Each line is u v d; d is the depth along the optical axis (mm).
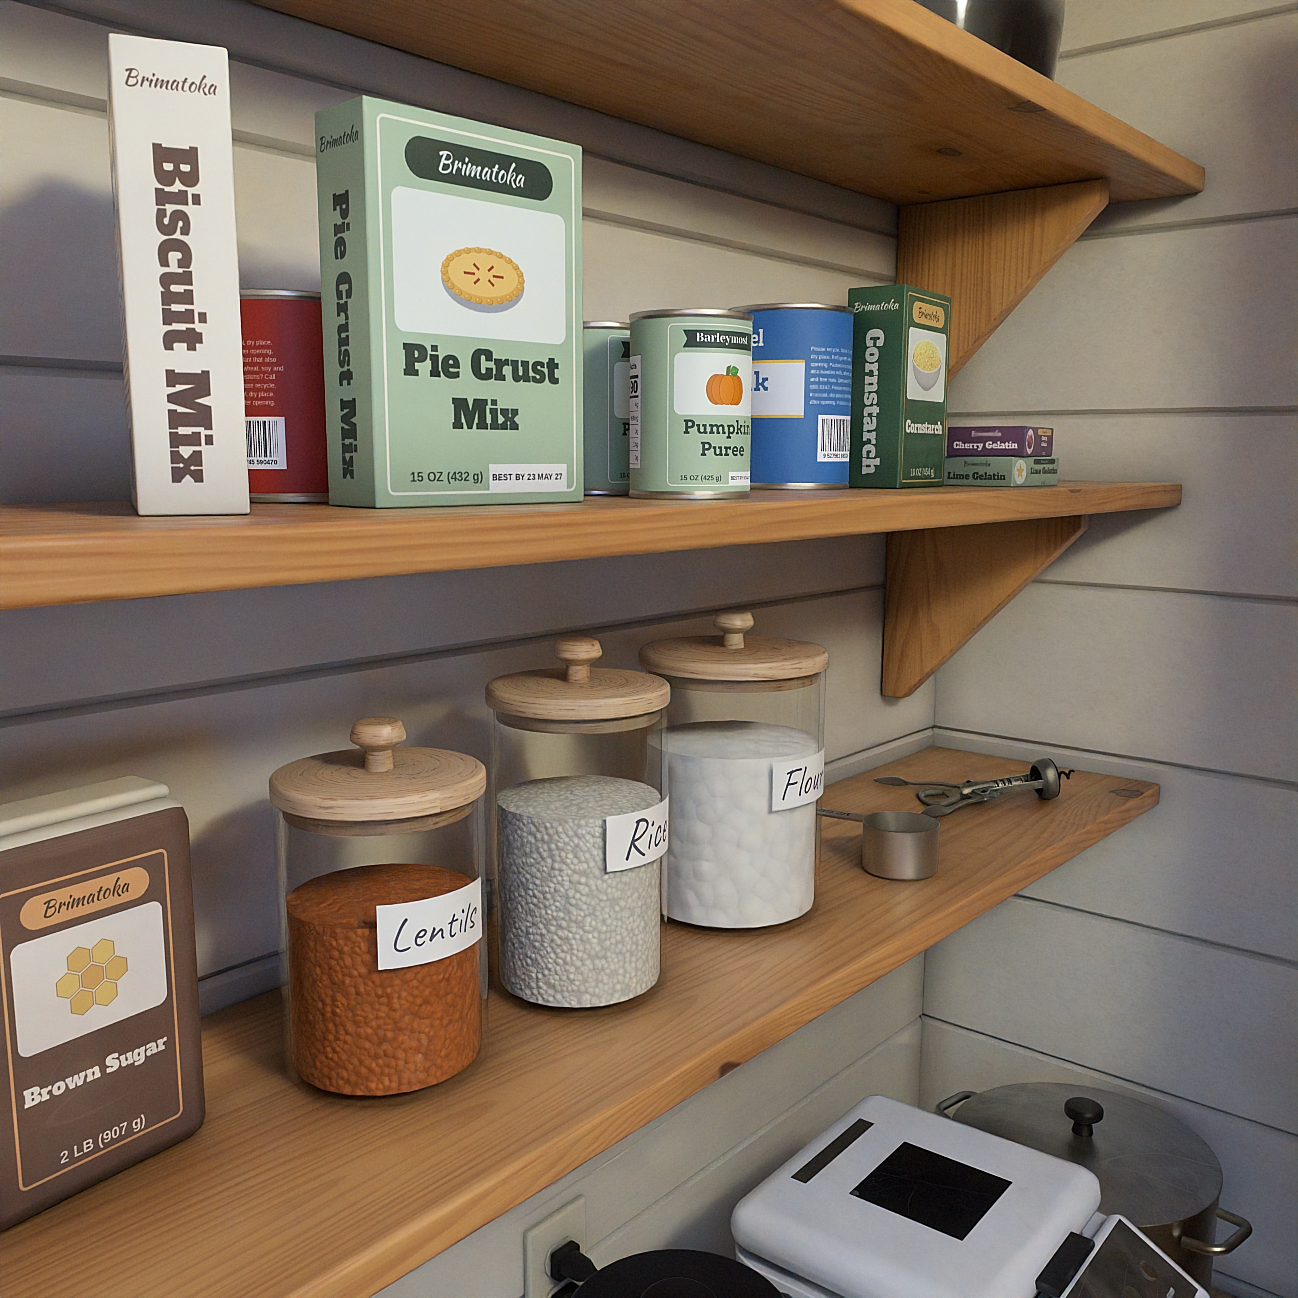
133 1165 608
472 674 919
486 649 929
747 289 1123
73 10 657
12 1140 547
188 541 442
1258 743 1264
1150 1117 1308
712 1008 783
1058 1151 1227
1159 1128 1282
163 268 507
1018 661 1422
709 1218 1240
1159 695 1323
